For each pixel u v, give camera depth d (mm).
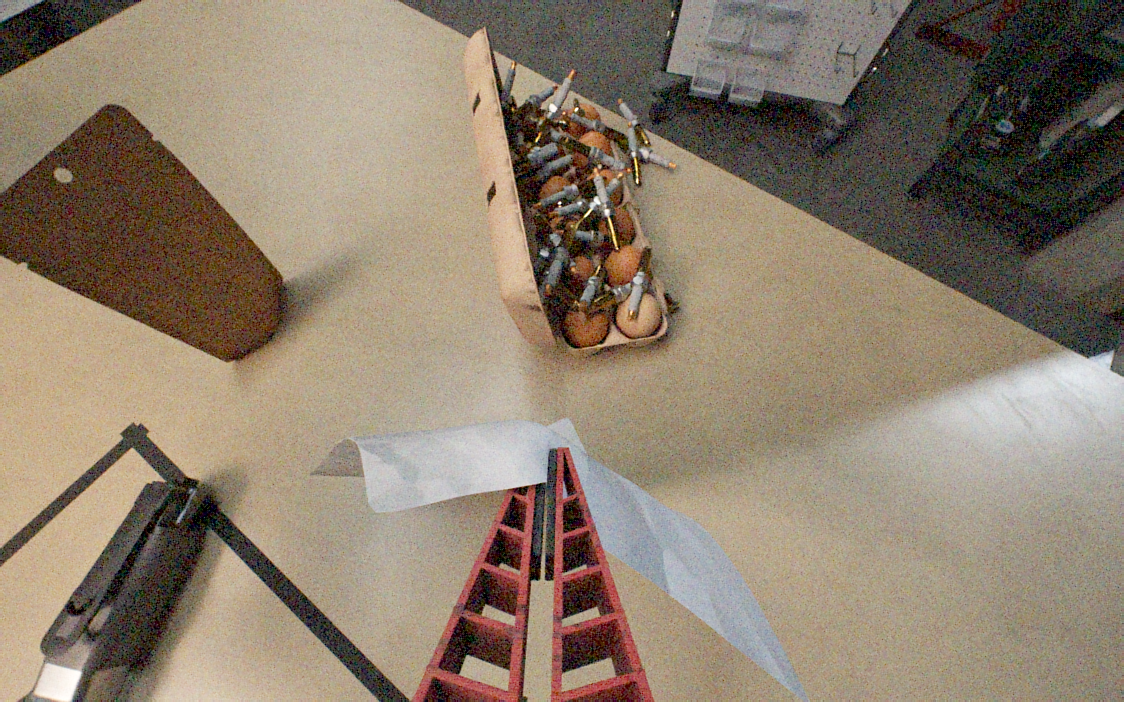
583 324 368
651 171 501
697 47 1367
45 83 534
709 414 393
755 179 1513
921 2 1921
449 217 470
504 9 1841
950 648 328
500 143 327
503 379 401
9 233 238
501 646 75
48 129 506
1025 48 1359
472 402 393
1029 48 1354
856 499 368
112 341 408
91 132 256
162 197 298
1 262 437
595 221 422
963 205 1488
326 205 473
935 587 343
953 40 1777
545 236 379
